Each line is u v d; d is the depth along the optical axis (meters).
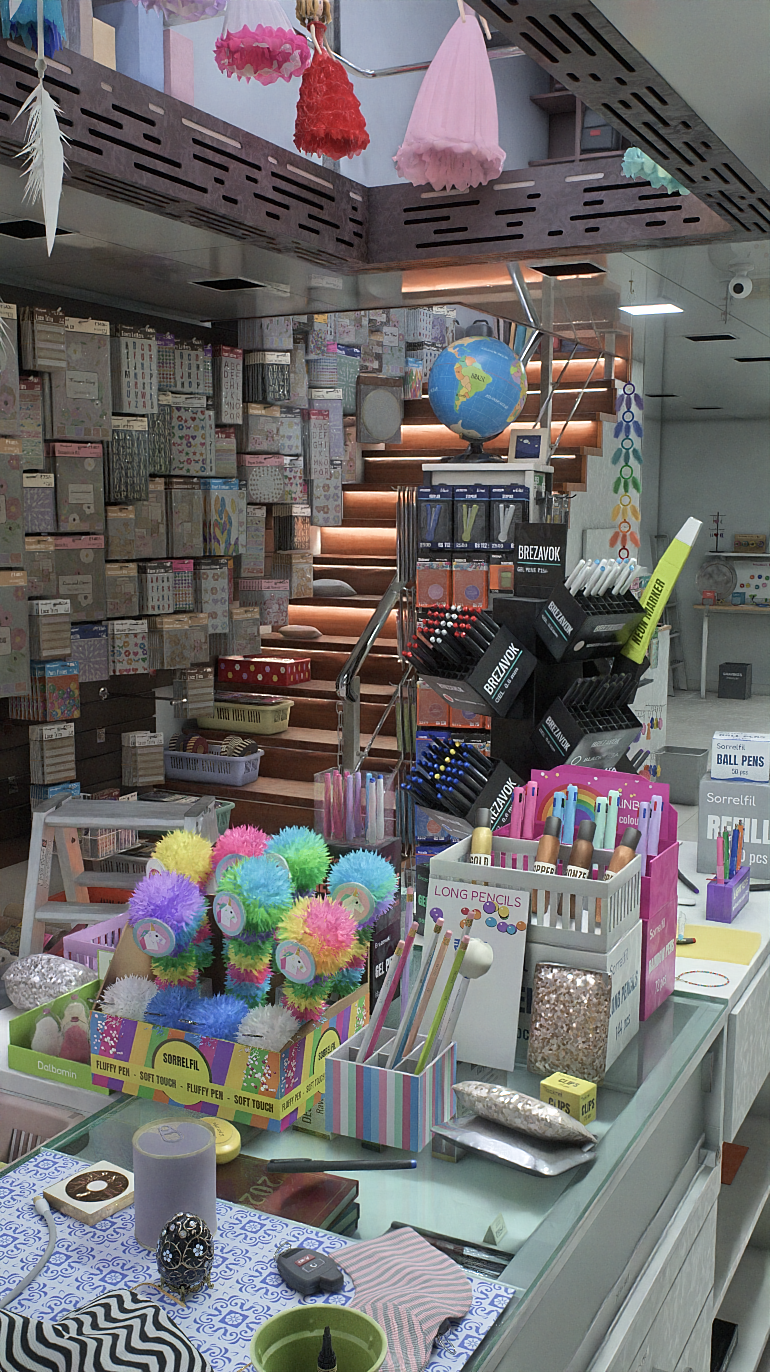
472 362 3.795
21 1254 1.154
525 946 1.551
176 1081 1.438
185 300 4.621
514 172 3.646
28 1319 0.957
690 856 2.486
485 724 3.913
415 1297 1.062
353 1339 0.931
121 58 4.348
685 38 2.016
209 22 5.052
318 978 1.401
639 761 2.313
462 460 3.895
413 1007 1.361
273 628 5.750
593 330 5.354
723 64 2.133
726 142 2.588
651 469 10.801
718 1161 1.750
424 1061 1.340
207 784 4.943
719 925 2.076
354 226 3.796
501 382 3.801
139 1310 0.975
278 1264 1.120
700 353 6.135
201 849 1.567
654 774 4.766
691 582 11.004
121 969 1.526
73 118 2.724
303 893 1.532
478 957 1.377
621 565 2.094
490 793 2.105
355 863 1.482
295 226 3.514
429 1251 1.156
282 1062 1.376
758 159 2.714
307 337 5.452
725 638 10.930
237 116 5.259
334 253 3.726
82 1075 1.550
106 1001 1.484
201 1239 1.086
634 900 1.612
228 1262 1.144
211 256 3.801
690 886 2.260
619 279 4.152
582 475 5.909
